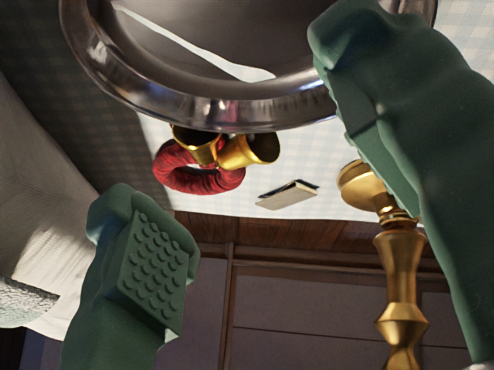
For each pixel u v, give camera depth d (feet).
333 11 0.288
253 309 6.596
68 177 0.972
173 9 0.742
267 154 1.005
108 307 0.356
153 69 0.888
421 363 5.759
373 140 0.232
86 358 0.328
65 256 1.045
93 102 1.048
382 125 0.223
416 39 0.243
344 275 6.380
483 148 0.166
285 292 6.550
